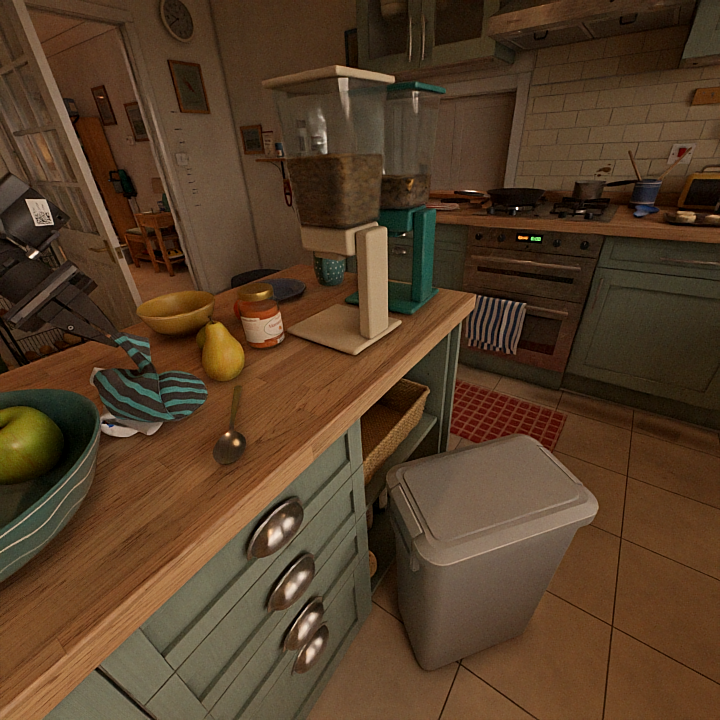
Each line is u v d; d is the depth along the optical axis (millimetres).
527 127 1980
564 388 2016
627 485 1460
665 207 1773
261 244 3662
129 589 317
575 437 1704
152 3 2462
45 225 456
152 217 3887
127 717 374
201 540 358
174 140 2805
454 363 988
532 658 989
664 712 886
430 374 1028
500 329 1905
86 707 331
